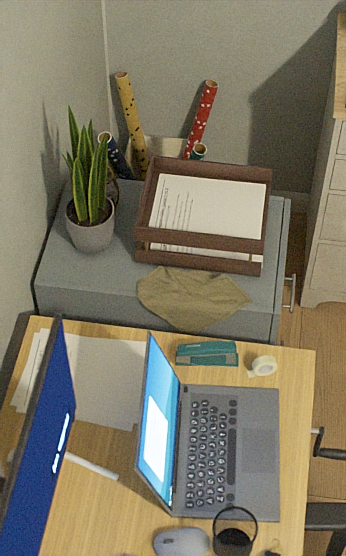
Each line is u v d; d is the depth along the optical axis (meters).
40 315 2.315
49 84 2.195
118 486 1.822
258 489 1.805
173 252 2.205
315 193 2.900
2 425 1.912
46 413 1.495
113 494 1.811
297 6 2.639
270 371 1.984
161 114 3.061
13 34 1.848
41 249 2.320
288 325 2.984
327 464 2.656
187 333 2.249
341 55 2.480
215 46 2.802
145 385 1.731
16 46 1.880
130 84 2.923
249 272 2.212
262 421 1.906
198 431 1.890
